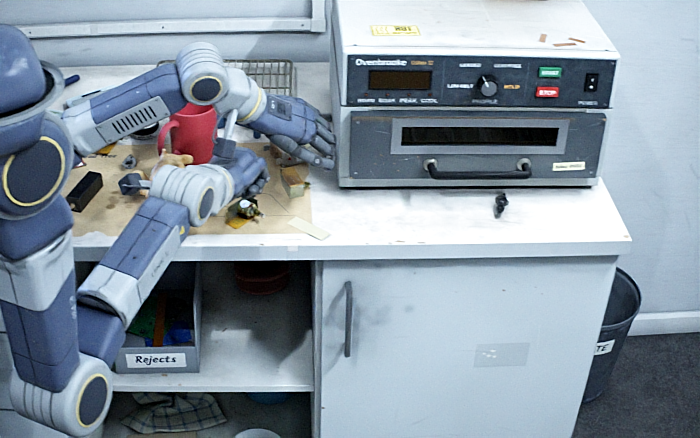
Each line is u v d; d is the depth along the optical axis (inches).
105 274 41.08
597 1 73.76
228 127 50.26
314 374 64.47
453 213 57.89
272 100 52.98
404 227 56.56
